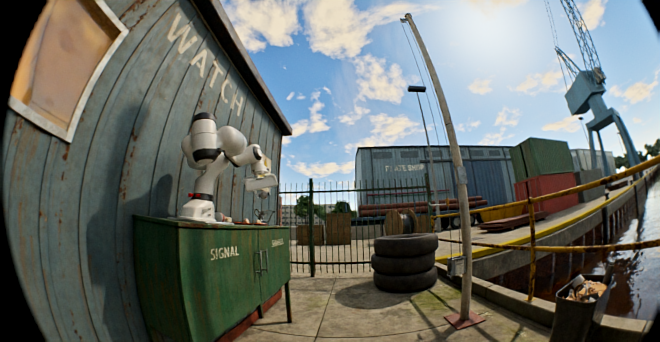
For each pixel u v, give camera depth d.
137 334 0.315
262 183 1.104
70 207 0.192
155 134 0.693
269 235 1.330
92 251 0.263
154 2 0.415
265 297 1.096
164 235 0.507
